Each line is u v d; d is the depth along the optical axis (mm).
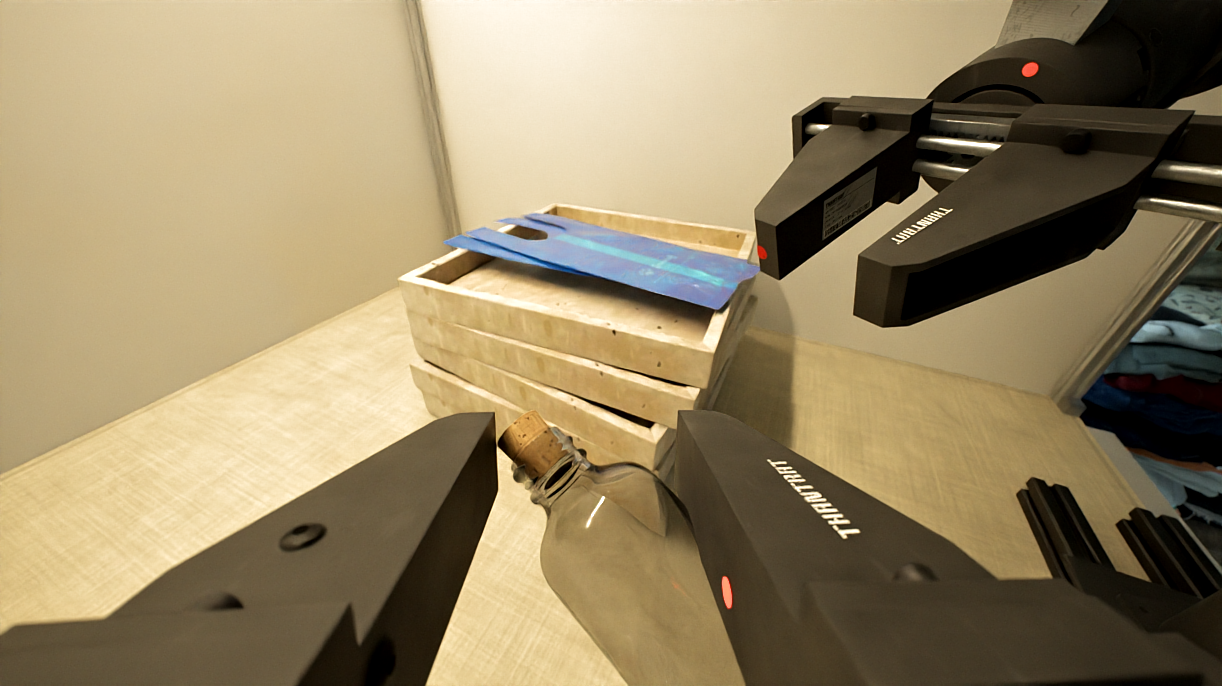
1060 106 128
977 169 130
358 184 658
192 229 489
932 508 408
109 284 439
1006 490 429
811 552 64
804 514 74
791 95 519
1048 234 131
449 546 79
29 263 389
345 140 623
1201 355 738
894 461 457
